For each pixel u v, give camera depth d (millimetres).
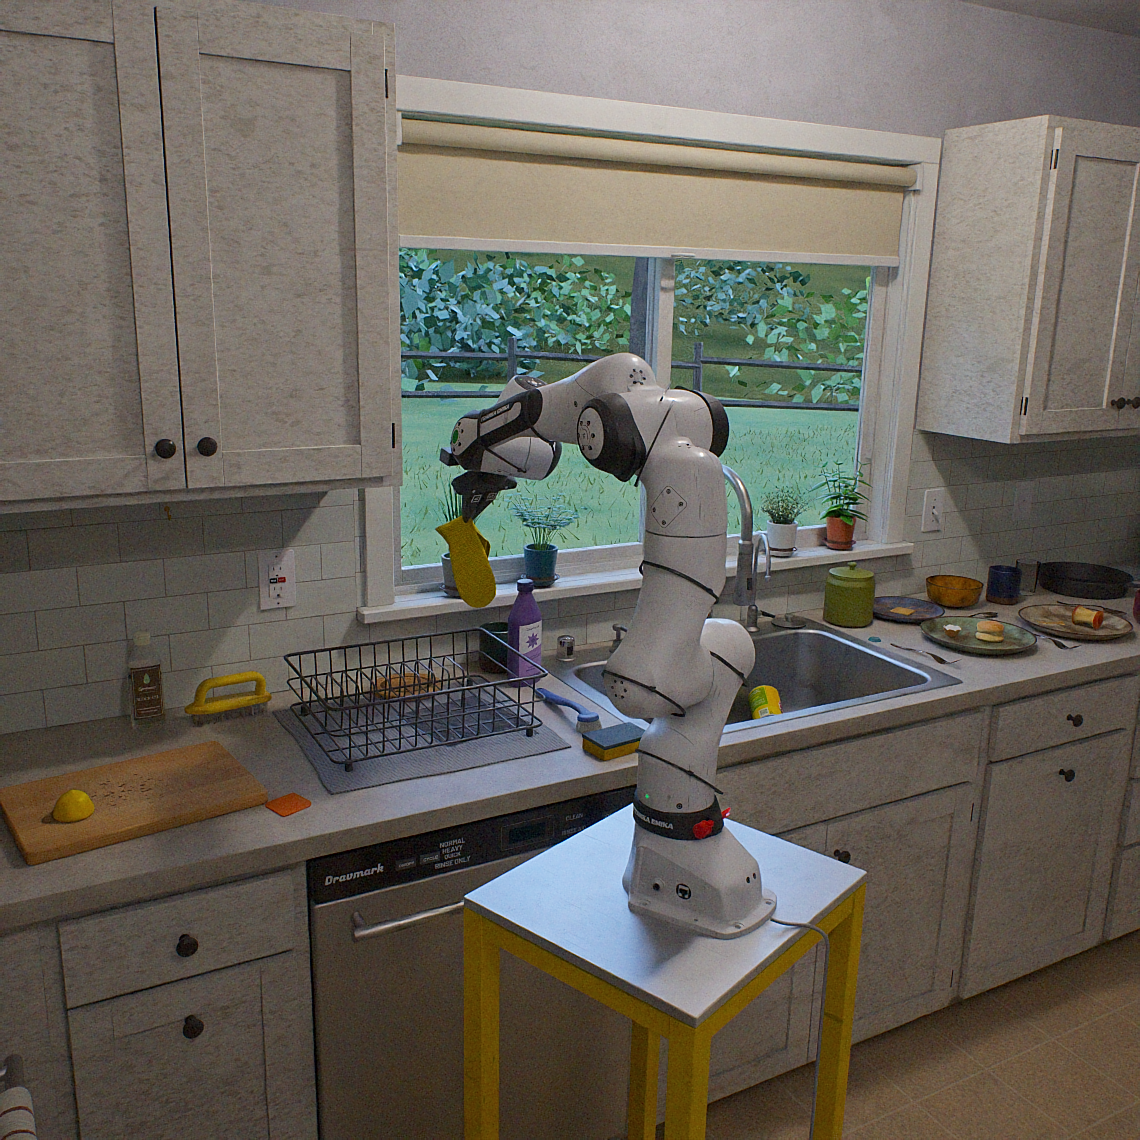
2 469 1621
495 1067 1608
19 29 1509
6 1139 1261
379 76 1754
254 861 1629
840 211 2683
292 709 2089
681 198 2459
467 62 2151
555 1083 2035
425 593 2408
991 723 2448
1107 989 2823
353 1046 1802
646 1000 1341
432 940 1830
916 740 2311
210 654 2162
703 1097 1344
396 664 2363
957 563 3153
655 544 1429
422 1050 1871
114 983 1582
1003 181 2635
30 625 1990
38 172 1565
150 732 2034
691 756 1483
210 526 2106
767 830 2157
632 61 2320
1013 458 3167
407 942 1807
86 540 2004
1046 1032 2652
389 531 2276
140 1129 1662
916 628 2773
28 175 1559
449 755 1957
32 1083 1578
